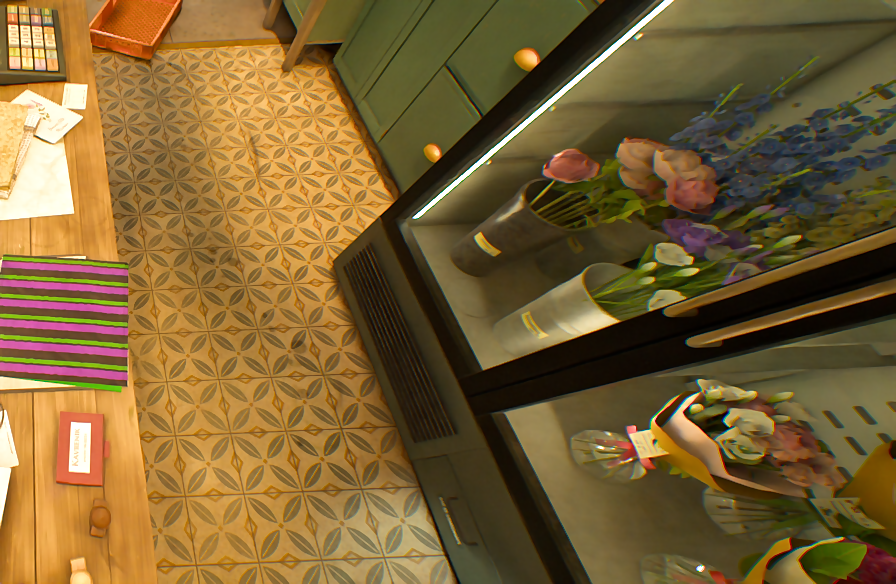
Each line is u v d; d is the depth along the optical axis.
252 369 1.639
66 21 1.140
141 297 1.792
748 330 0.690
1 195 0.855
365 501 1.425
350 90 2.197
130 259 1.878
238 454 1.502
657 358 0.832
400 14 1.878
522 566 1.100
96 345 0.714
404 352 1.444
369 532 1.384
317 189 2.029
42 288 0.766
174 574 1.345
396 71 1.913
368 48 2.073
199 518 1.414
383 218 1.505
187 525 1.406
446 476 1.307
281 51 2.501
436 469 1.341
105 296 0.758
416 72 1.810
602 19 0.892
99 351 0.710
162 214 1.985
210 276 1.829
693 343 0.750
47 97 1.006
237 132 2.212
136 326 1.733
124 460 0.637
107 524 0.545
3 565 0.580
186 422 1.556
